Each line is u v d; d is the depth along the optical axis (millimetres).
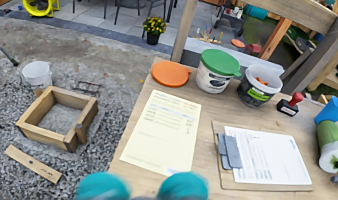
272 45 1826
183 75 536
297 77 657
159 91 476
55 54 1643
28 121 1001
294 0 496
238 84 585
